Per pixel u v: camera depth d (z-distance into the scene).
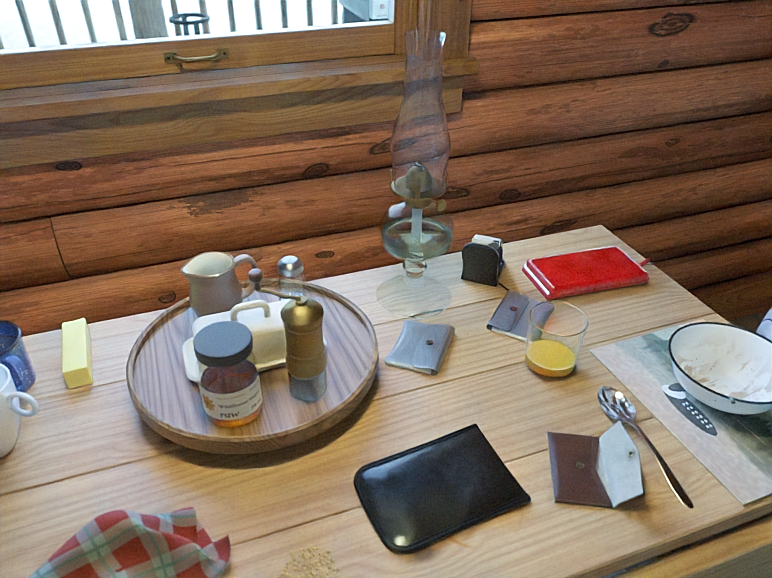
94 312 1.394
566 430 0.821
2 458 0.777
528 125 1.517
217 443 0.741
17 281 1.300
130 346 0.951
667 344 0.956
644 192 1.786
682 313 1.028
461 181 1.544
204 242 1.397
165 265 1.416
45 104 1.087
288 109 1.269
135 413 0.840
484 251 1.029
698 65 1.625
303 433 0.760
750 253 2.109
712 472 0.762
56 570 0.597
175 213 1.340
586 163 1.648
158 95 1.140
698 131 1.731
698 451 0.788
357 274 1.114
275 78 1.212
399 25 1.322
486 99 1.453
